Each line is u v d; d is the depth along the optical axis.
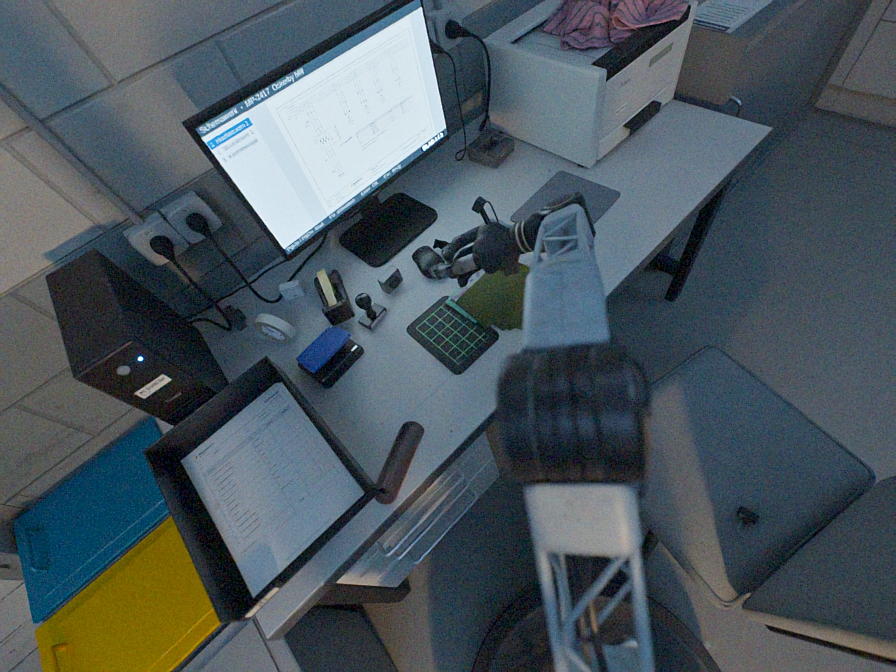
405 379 0.846
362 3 0.935
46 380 0.909
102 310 0.669
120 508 0.971
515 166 1.169
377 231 1.091
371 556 0.839
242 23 0.806
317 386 0.870
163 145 0.825
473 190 1.140
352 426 0.807
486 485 1.181
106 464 1.042
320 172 0.868
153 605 0.843
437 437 0.768
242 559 0.637
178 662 0.789
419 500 0.855
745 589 0.805
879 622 0.486
